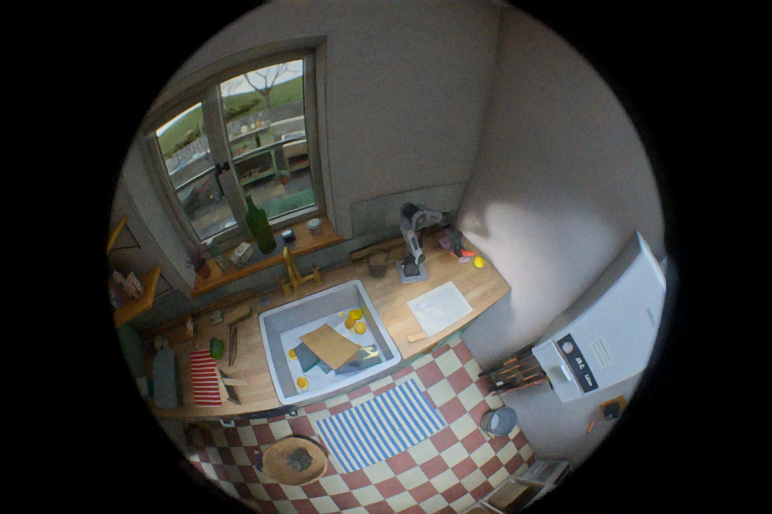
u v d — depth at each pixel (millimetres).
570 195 573
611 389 339
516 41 344
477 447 1036
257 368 696
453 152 935
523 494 414
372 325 1032
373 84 527
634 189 239
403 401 1376
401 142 775
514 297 1078
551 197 676
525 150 704
